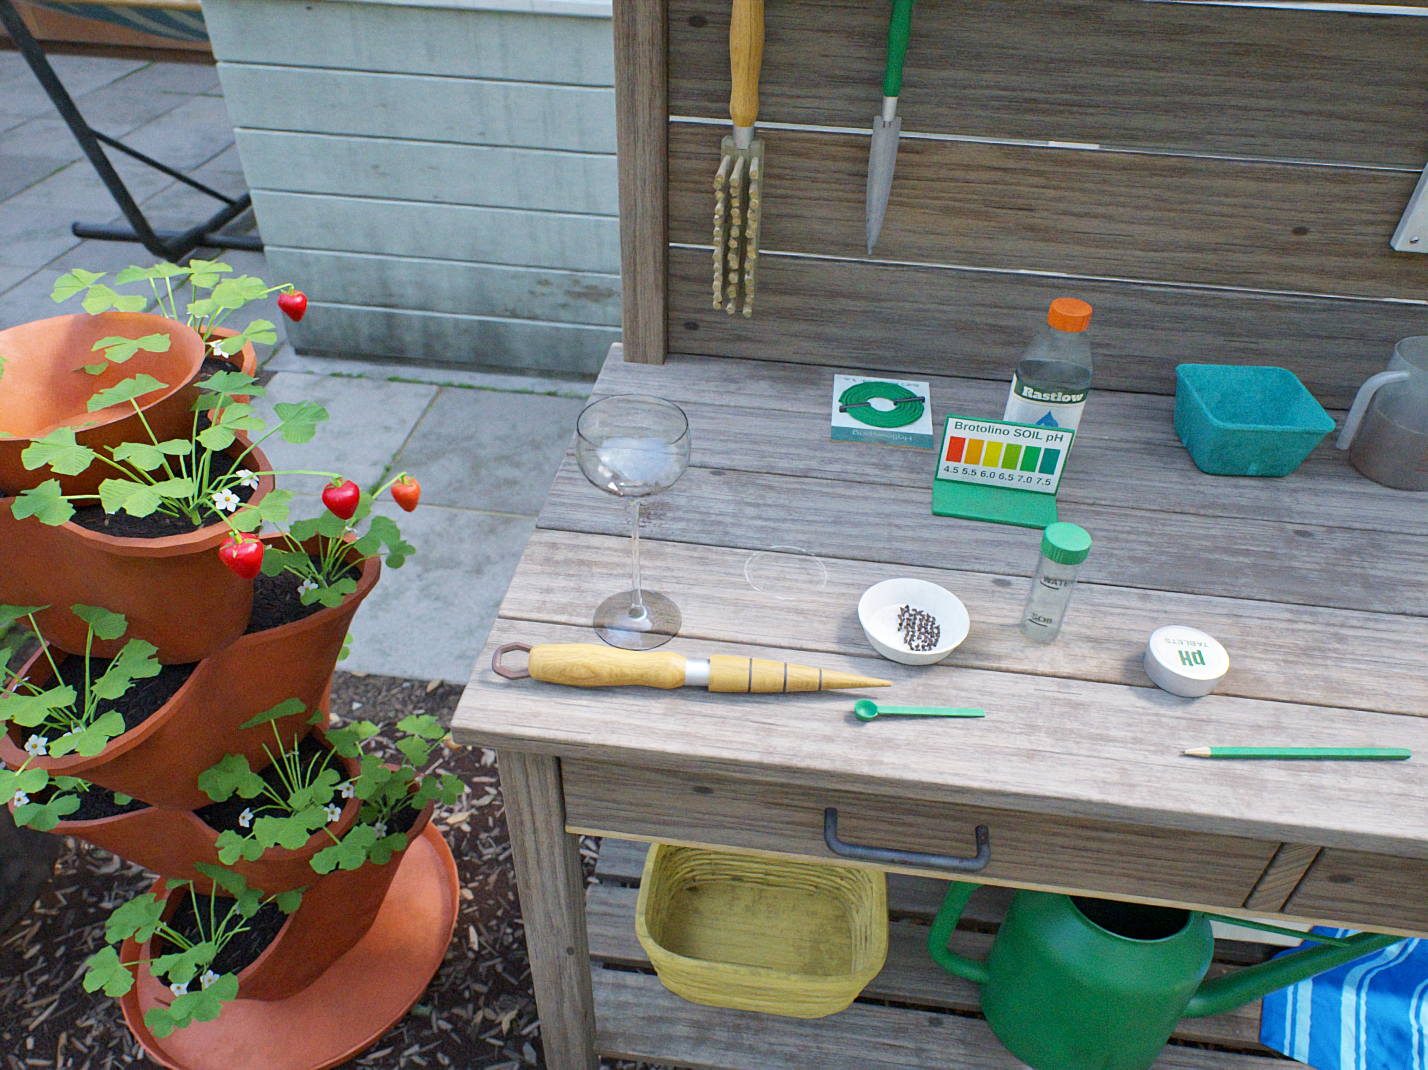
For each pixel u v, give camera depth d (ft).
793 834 2.547
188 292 9.776
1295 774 2.268
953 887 3.338
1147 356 3.466
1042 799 2.217
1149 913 3.627
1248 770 2.273
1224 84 2.924
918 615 2.609
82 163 12.392
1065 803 2.216
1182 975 3.158
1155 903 2.552
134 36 15.686
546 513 2.929
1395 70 2.851
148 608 2.924
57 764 2.902
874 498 3.033
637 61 3.001
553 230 7.816
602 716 2.340
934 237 3.301
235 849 3.351
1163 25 2.851
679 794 2.502
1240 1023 3.709
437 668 6.031
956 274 3.370
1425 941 3.739
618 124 3.120
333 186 7.812
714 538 2.862
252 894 3.896
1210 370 3.296
